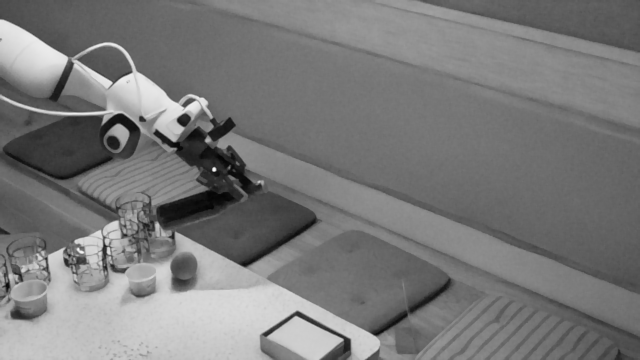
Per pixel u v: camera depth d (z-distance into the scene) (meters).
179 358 1.808
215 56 2.990
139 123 1.865
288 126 2.854
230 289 2.009
